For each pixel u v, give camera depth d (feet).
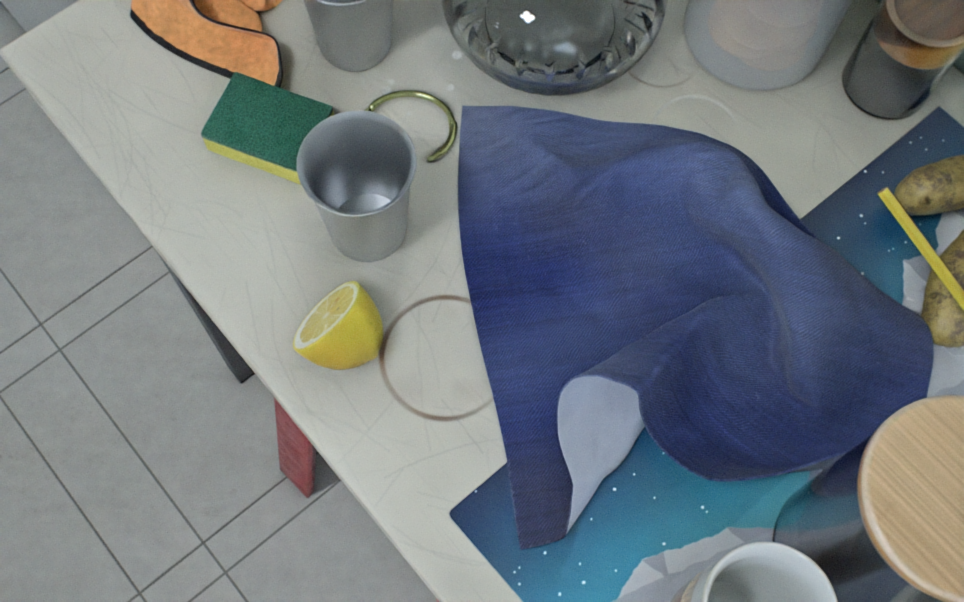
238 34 2.771
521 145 2.642
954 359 2.456
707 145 2.488
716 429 2.390
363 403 2.422
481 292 2.509
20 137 5.521
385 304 2.510
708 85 2.733
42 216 5.356
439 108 2.706
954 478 1.764
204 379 5.046
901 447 1.783
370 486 2.352
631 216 2.521
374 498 2.343
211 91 2.722
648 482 2.354
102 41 2.777
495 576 2.282
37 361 5.076
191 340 5.117
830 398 2.358
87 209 5.371
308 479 4.502
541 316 2.490
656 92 2.725
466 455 2.378
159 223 2.585
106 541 4.768
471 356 2.464
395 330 2.486
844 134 2.682
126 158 2.651
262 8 2.779
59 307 5.177
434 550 2.302
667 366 2.339
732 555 1.872
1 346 5.103
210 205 2.604
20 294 5.201
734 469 2.319
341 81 2.734
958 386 2.434
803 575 1.902
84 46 2.771
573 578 2.277
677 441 2.346
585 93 2.723
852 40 2.785
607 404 2.391
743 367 2.443
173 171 2.638
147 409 4.991
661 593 2.267
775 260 2.342
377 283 2.530
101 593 4.685
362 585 4.701
